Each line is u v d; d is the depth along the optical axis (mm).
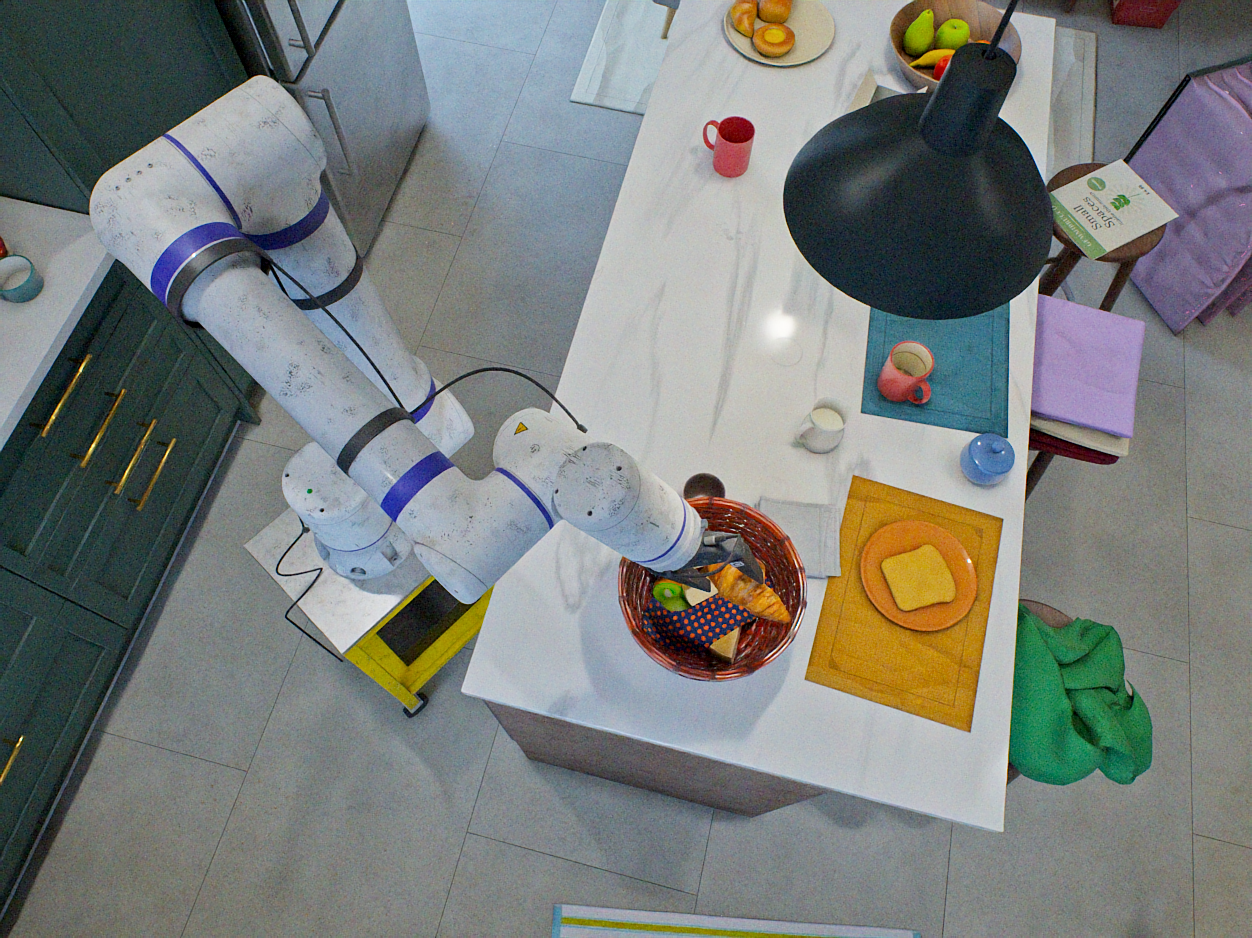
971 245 756
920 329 1746
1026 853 2198
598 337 1736
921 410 1671
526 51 3329
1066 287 2630
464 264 2923
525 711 1480
